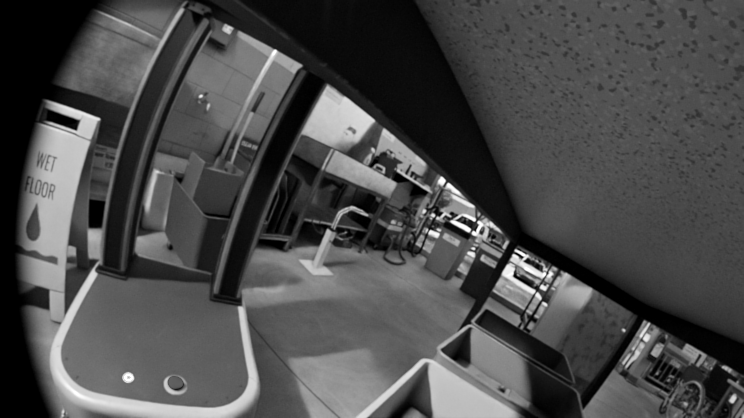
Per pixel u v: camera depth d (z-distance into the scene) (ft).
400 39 0.385
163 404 0.960
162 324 1.408
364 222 10.661
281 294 4.347
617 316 5.251
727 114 0.209
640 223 0.792
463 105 0.681
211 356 1.522
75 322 0.777
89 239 1.999
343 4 0.267
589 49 0.288
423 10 0.374
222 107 4.618
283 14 0.217
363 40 0.331
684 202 0.481
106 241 1.220
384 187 8.442
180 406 1.037
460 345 2.772
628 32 0.218
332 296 5.355
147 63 1.868
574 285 5.940
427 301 8.150
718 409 4.471
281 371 2.829
